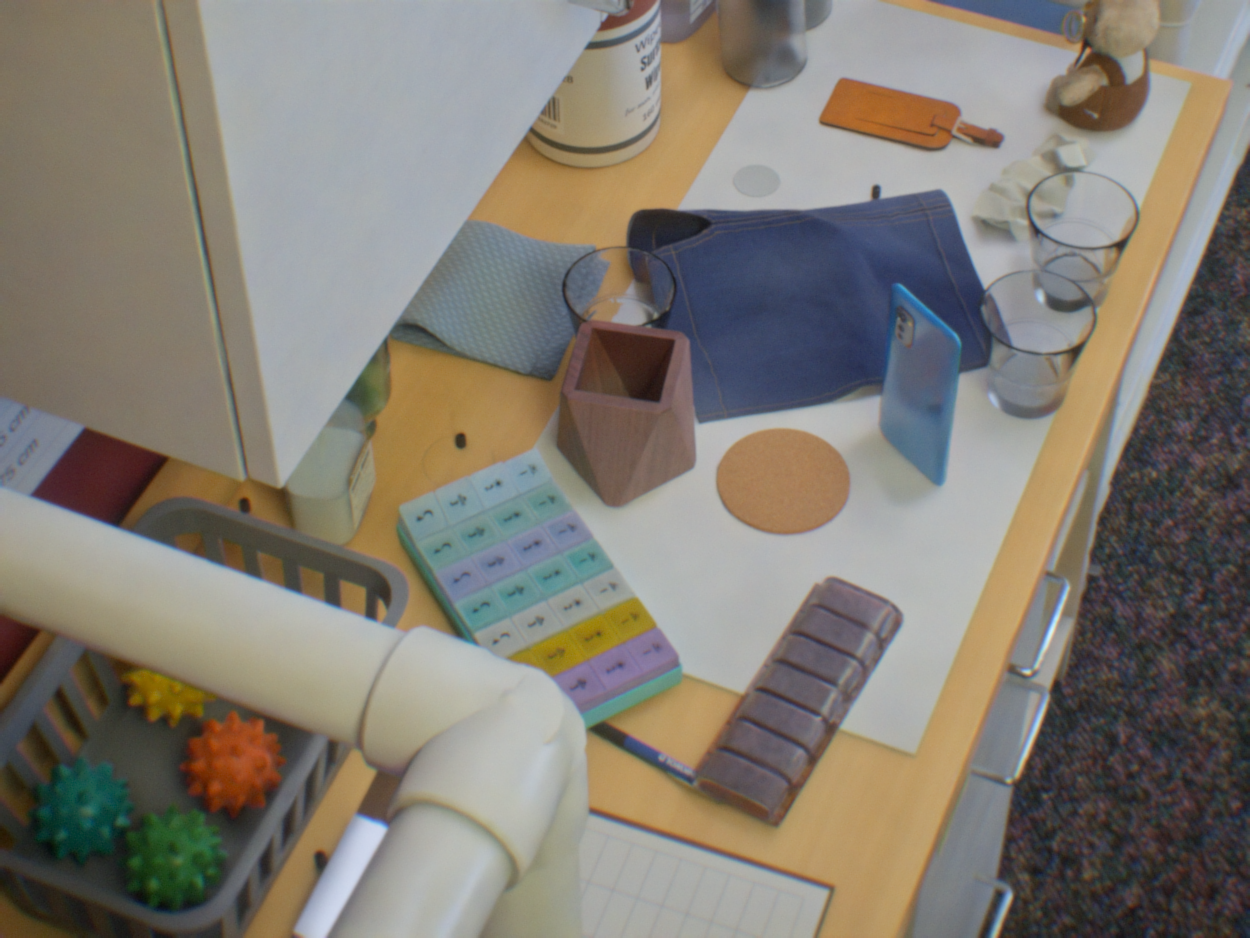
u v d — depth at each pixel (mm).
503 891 800
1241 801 2704
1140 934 2590
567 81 2039
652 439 1791
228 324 1108
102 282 1124
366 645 825
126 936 1584
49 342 1175
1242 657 2841
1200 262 3301
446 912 759
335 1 1088
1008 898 2239
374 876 767
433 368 1942
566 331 1964
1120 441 2799
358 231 1182
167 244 1084
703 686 1725
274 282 1110
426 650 819
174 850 1560
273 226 1093
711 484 1852
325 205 1138
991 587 1785
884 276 1989
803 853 1630
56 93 1045
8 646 1647
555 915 869
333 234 1156
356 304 1205
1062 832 2678
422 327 1970
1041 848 2664
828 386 1913
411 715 807
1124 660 2840
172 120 1025
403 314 1957
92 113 1044
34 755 1666
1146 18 2049
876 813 1651
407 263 1252
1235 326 3216
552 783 801
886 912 1598
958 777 1675
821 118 2141
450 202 1284
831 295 1962
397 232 1228
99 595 846
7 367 1206
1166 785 2720
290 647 826
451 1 1211
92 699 1721
